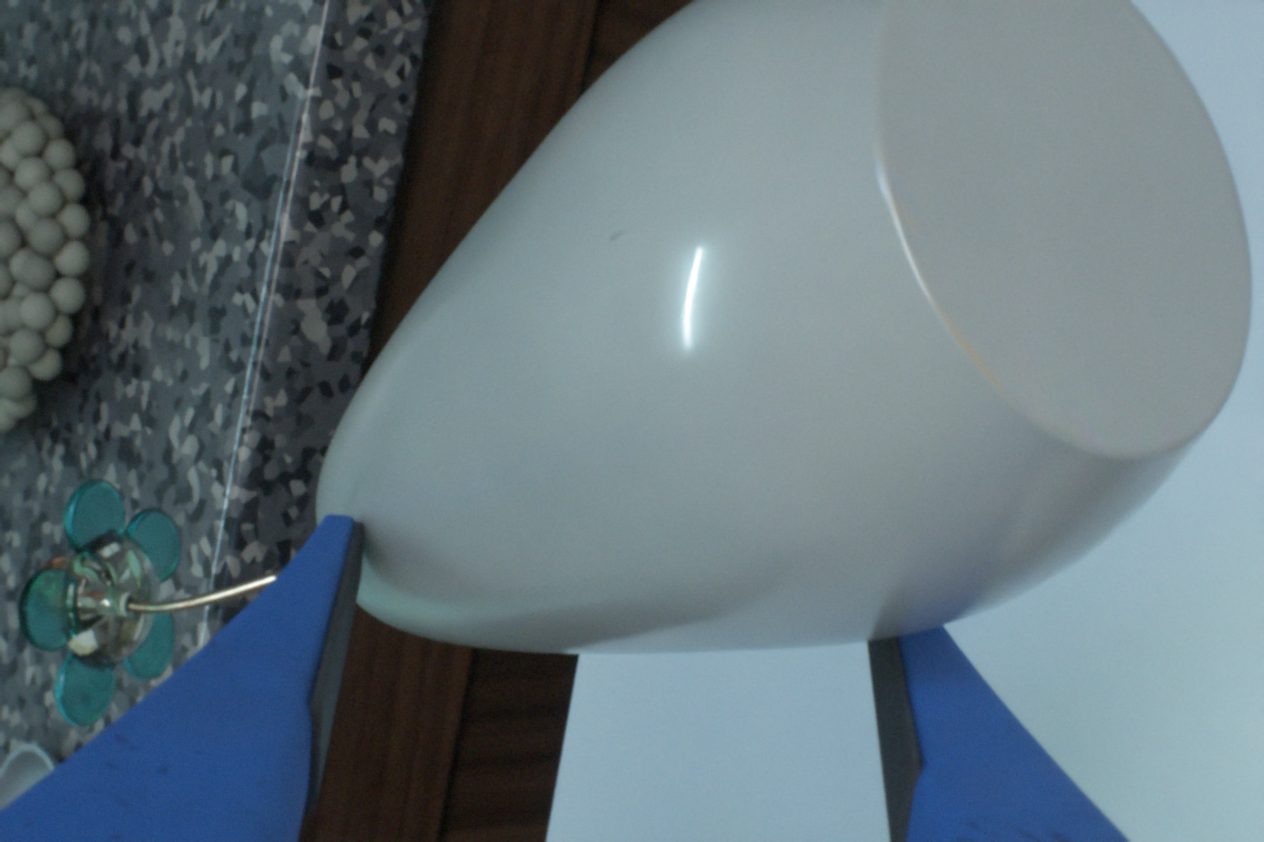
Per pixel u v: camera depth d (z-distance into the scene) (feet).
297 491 2.053
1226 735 1.519
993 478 0.868
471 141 2.190
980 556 0.896
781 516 0.890
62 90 2.205
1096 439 0.867
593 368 0.912
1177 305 0.912
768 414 0.871
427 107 2.153
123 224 2.133
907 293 0.843
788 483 0.881
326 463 1.134
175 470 2.065
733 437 0.881
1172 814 1.539
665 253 0.883
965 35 0.885
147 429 2.093
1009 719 0.976
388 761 2.264
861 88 0.855
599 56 2.304
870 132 0.848
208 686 0.929
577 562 0.973
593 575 0.973
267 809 0.861
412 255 2.173
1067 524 0.895
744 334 0.867
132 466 2.104
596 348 0.909
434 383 1.011
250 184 2.025
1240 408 1.527
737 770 1.767
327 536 1.063
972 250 0.857
